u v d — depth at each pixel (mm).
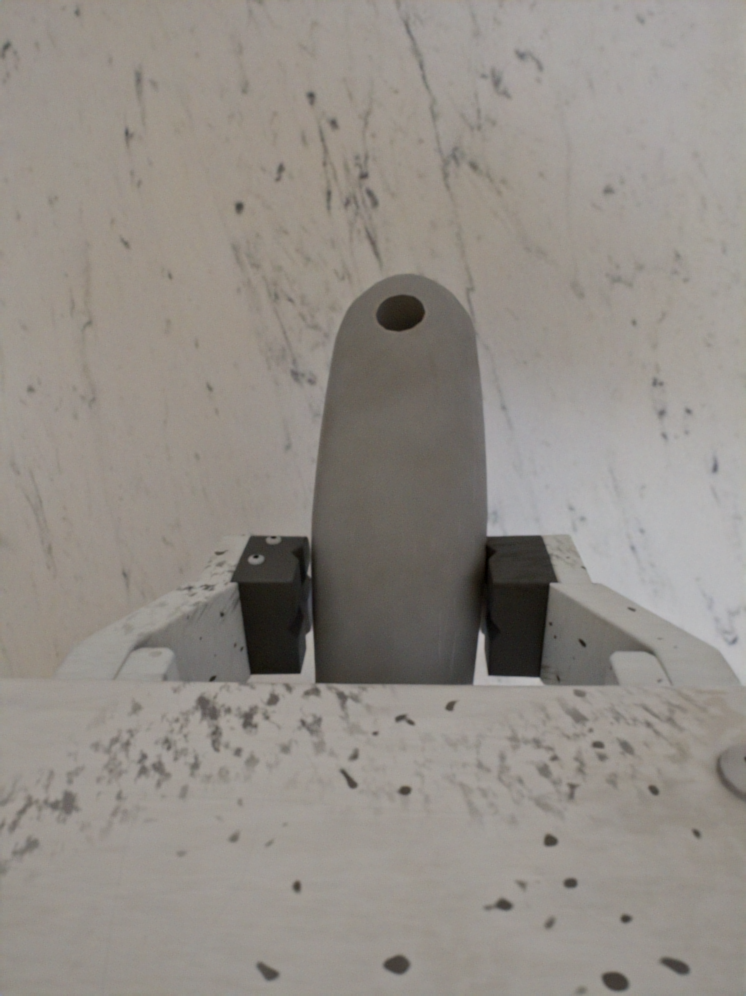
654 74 160
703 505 169
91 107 189
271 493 191
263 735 58
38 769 56
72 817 51
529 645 101
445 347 116
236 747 57
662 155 162
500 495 178
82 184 192
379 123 174
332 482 109
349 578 101
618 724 58
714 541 169
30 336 200
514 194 170
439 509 103
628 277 167
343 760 56
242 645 102
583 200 167
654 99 161
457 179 172
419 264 176
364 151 176
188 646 92
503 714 60
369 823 50
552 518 176
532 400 174
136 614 90
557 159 167
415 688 65
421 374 113
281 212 182
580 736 57
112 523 201
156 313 192
